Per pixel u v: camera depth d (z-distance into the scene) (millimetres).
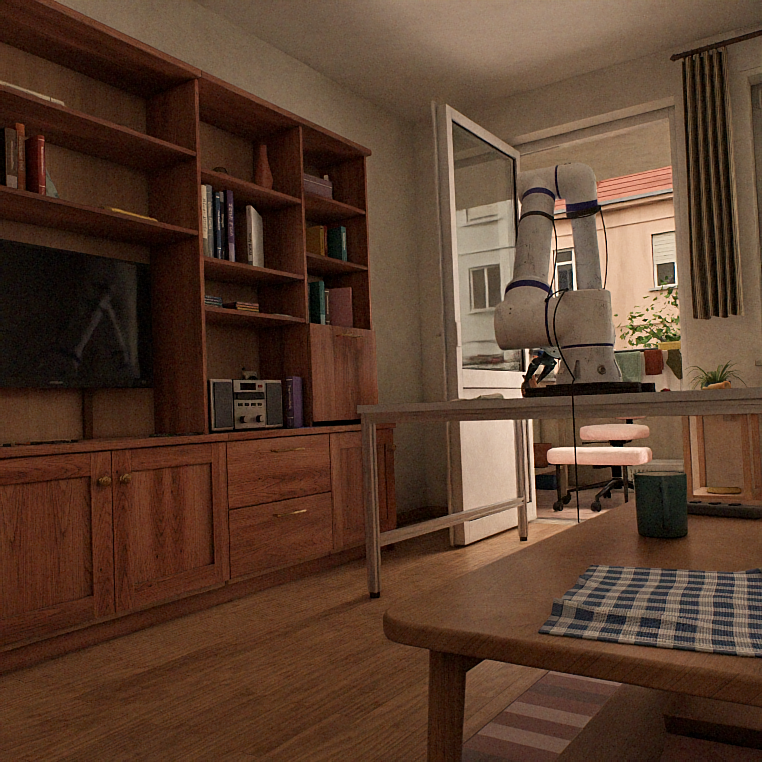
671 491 1111
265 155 3226
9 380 2298
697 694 576
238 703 1735
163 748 1514
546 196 2553
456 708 764
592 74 4023
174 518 2458
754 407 1926
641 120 4000
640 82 3877
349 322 3599
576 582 847
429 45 3665
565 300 2244
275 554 2840
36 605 2047
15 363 2316
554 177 2569
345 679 1863
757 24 3558
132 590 2298
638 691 1247
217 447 2622
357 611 2491
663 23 3540
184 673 1953
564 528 3976
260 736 1553
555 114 4141
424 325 4617
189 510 2512
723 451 3635
